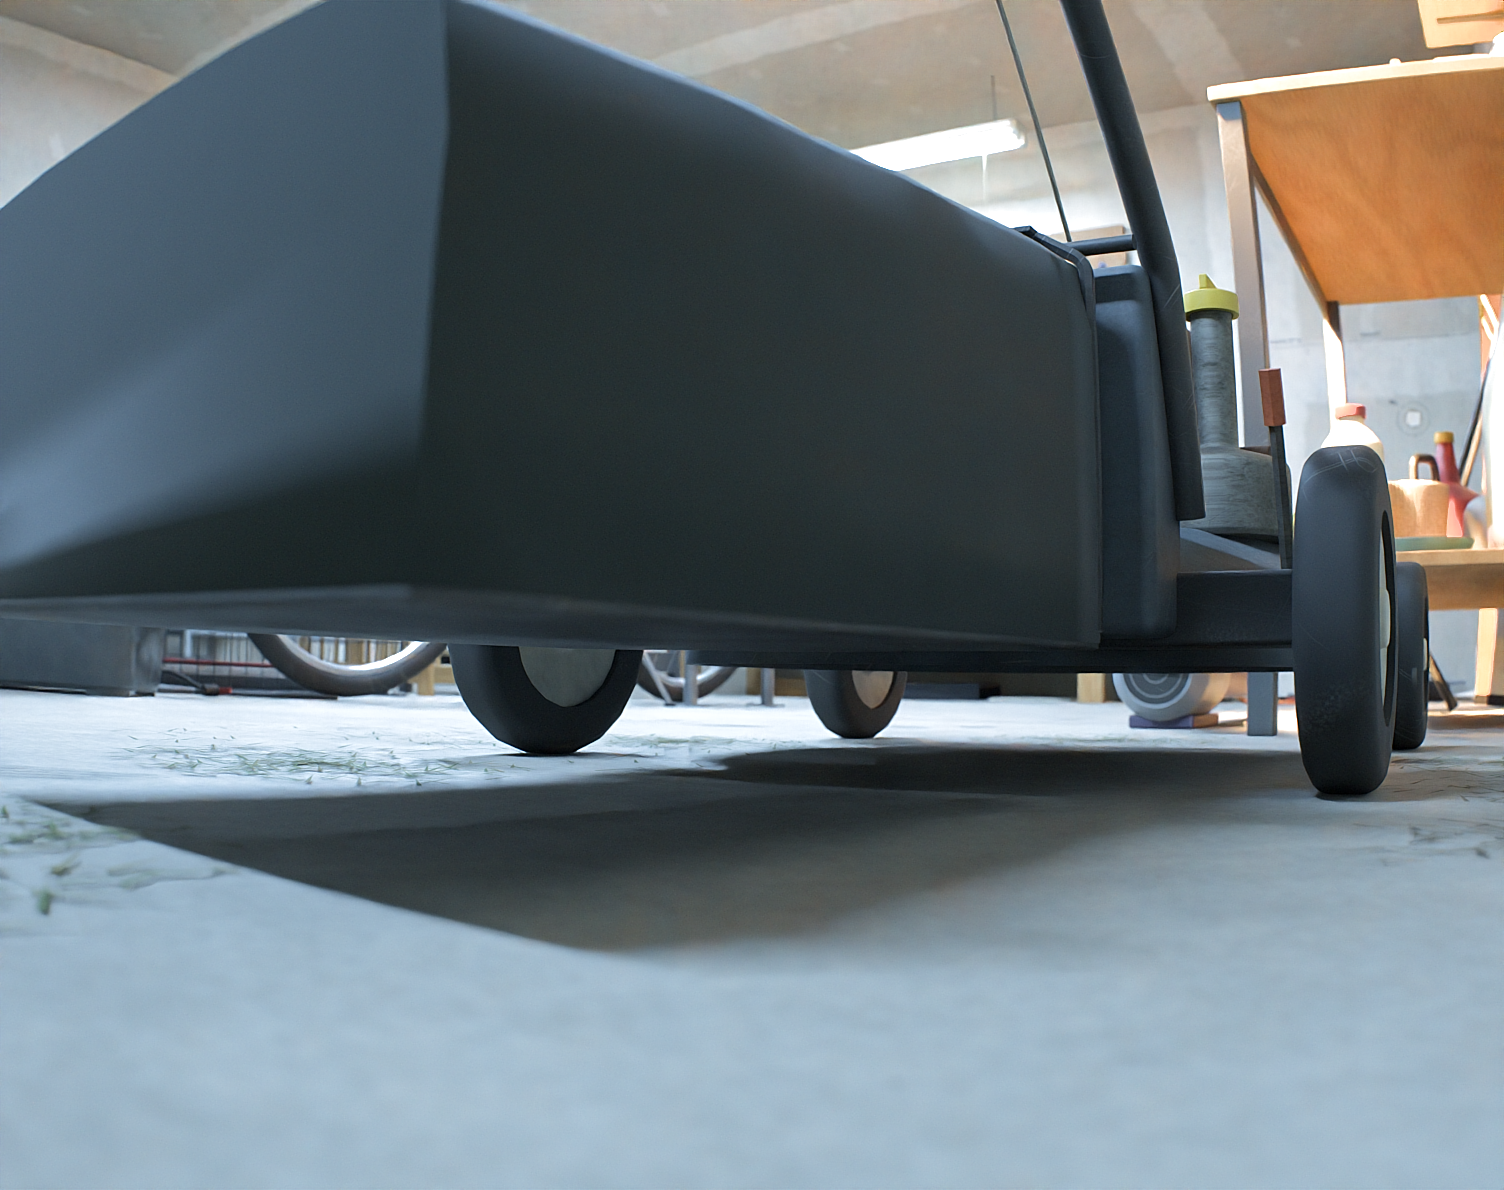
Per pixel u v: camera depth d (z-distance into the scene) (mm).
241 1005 200
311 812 498
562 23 4250
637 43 4421
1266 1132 148
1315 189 1738
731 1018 218
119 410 341
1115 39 4207
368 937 268
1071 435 604
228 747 812
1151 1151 146
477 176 272
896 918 319
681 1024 213
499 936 281
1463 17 2036
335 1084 165
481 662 896
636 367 321
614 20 4237
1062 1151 148
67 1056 158
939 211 496
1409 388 4056
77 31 3938
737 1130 158
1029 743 1297
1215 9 3894
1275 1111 156
